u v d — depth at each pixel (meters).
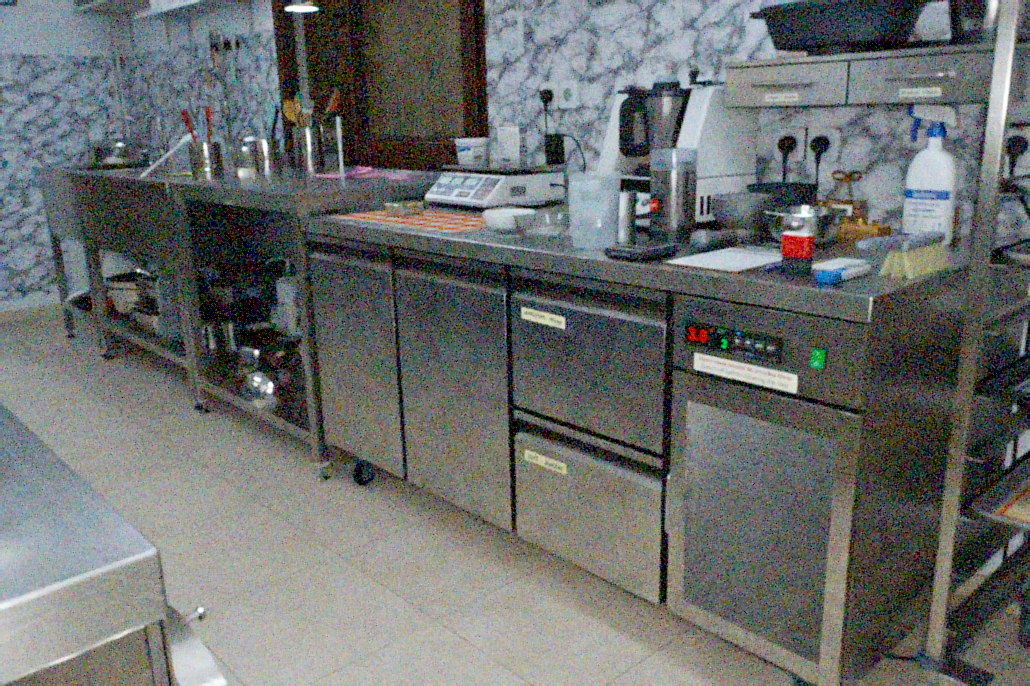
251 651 1.852
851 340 1.303
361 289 2.324
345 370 2.476
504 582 2.096
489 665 1.782
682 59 2.266
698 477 1.588
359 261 2.325
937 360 1.487
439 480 2.222
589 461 1.795
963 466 1.382
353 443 2.525
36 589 0.403
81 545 0.444
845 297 1.284
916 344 1.413
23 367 4.088
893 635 1.578
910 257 1.379
